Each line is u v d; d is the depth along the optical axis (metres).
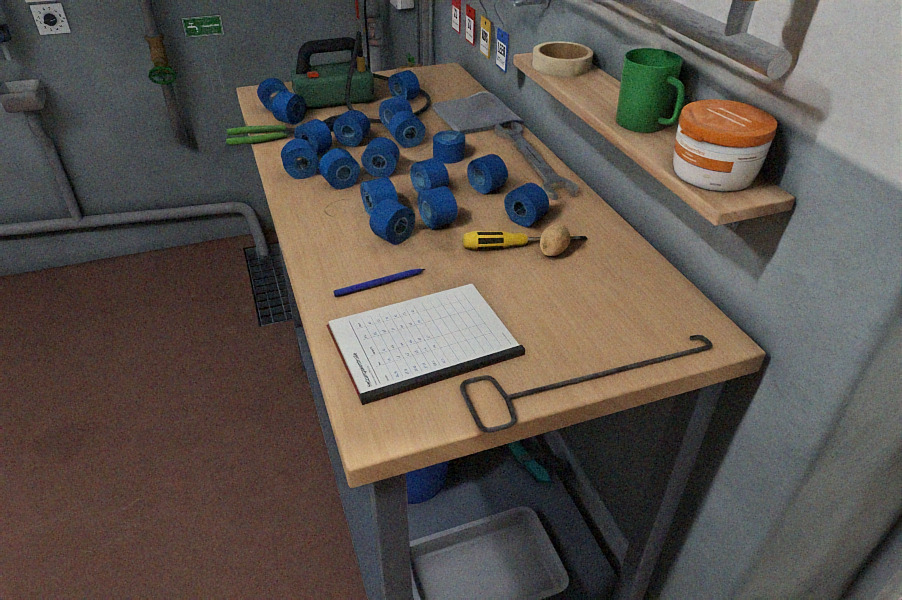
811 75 0.719
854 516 1.015
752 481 0.952
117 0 2.044
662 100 0.872
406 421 0.755
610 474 1.383
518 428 0.762
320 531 1.626
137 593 1.499
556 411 0.771
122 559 1.563
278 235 1.062
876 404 0.802
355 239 1.047
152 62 2.181
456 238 1.052
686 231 0.978
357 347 0.837
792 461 0.867
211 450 1.815
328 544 1.599
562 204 1.139
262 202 2.610
